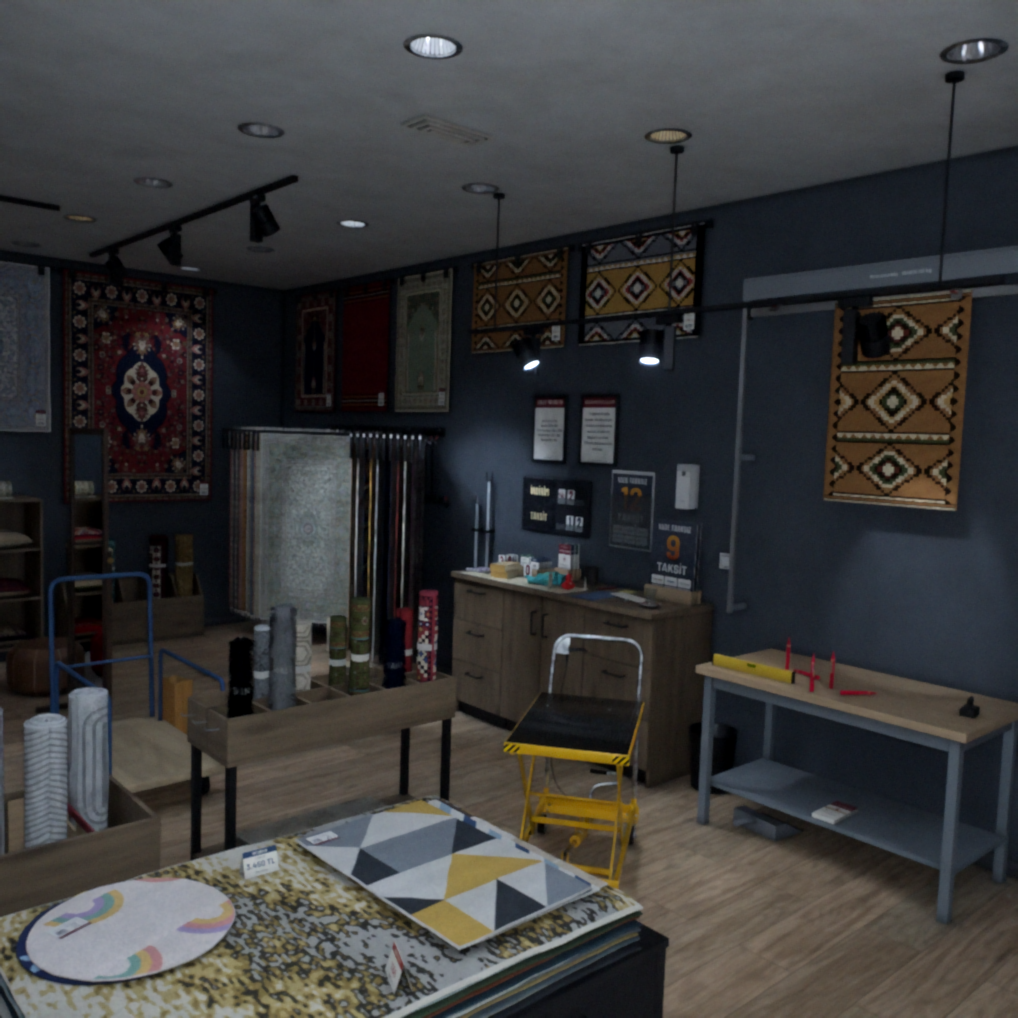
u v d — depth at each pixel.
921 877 3.810
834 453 4.219
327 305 7.758
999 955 3.238
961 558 3.958
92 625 5.330
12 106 3.692
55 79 3.384
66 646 5.983
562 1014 2.441
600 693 4.887
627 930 2.626
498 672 5.517
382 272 7.175
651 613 4.600
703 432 4.947
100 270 7.306
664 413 5.141
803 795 4.130
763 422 4.669
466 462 6.464
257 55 3.103
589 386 5.562
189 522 7.956
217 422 8.047
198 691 6.120
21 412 6.999
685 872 3.782
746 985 3.007
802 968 3.116
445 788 3.785
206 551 8.079
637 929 2.676
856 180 4.264
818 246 4.416
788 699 3.917
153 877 2.699
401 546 6.276
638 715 3.775
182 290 7.727
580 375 5.616
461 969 2.288
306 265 7.043
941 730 3.399
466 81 3.268
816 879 3.760
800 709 3.876
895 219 4.132
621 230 5.339
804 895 3.623
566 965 2.486
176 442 7.800
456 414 6.533
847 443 4.171
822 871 3.833
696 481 4.961
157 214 5.504
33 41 3.051
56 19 2.878
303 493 7.389
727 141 3.819
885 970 3.121
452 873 2.709
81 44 3.062
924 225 4.037
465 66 3.135
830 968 3.121
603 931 2.565
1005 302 3.798
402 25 2.836
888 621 4.209
